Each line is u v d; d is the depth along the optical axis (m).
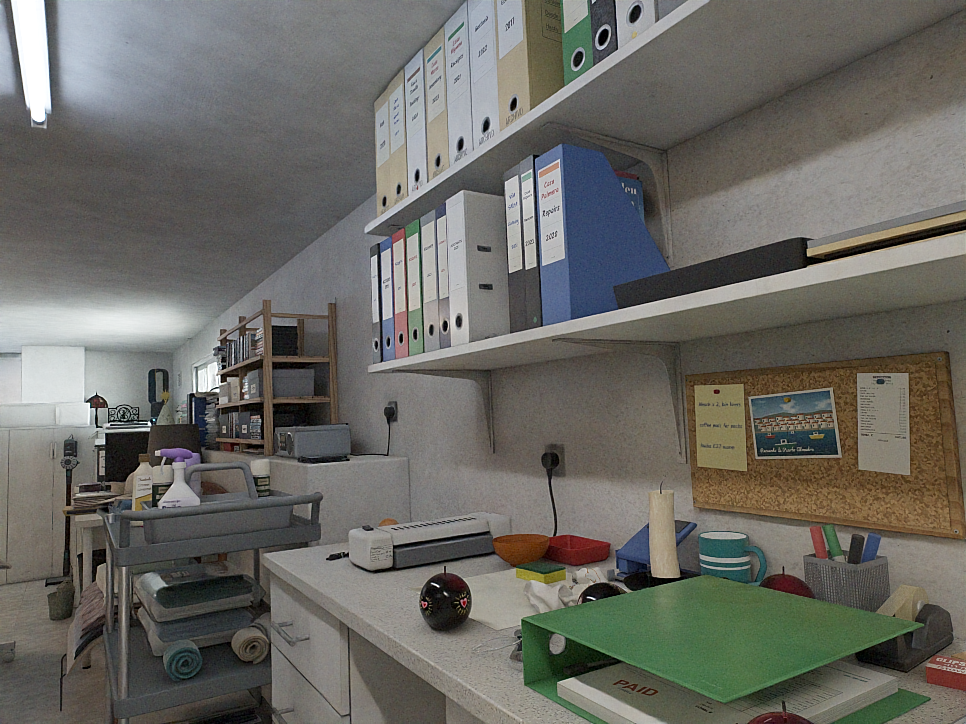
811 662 0.610
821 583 0.923
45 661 3.433
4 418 5.330
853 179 1.000
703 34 0.909
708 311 0.884
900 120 0.944
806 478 1.041
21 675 3.248
